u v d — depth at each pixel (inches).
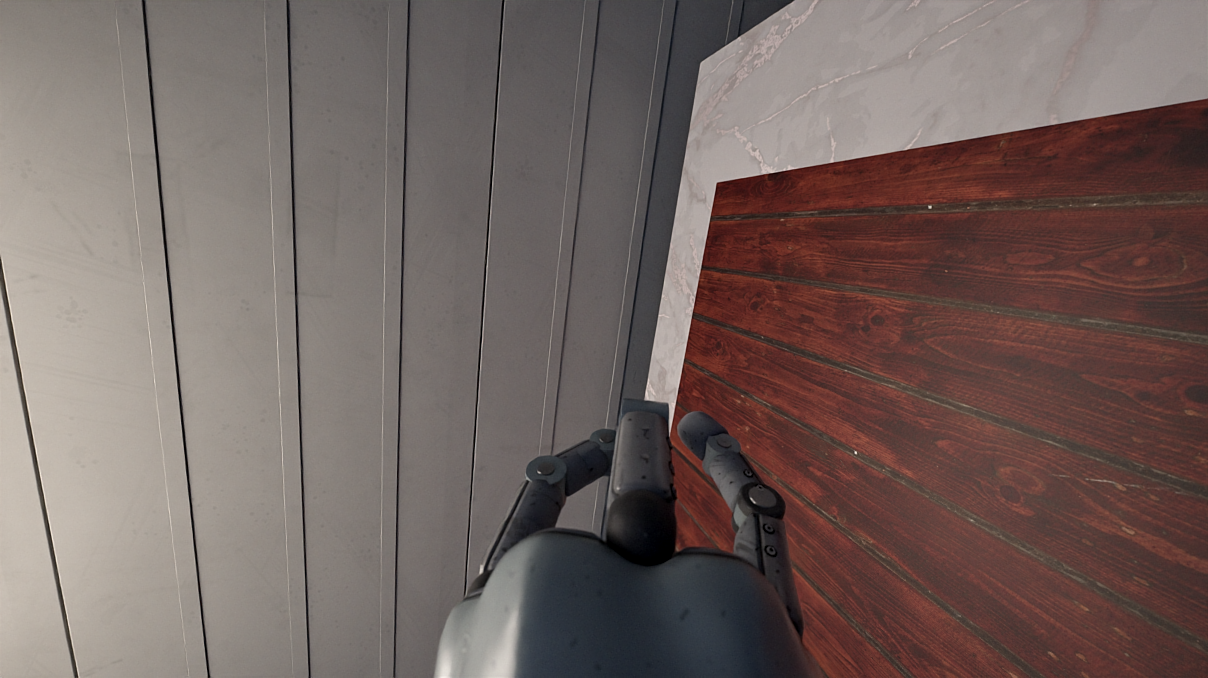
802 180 14.98
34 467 17.62
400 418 23.16
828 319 13.73
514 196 22.67
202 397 19.36
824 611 13.39
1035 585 8.69
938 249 10.72
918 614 10.78
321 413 21.52
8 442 17.10
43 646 19.22
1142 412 7.45
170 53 16.26
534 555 2.87
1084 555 8.04
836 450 13.24
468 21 19.90
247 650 22.93
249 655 23.03
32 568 18.39
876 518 11.93
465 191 21.66
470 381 24.22
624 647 2.44
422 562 25.79
